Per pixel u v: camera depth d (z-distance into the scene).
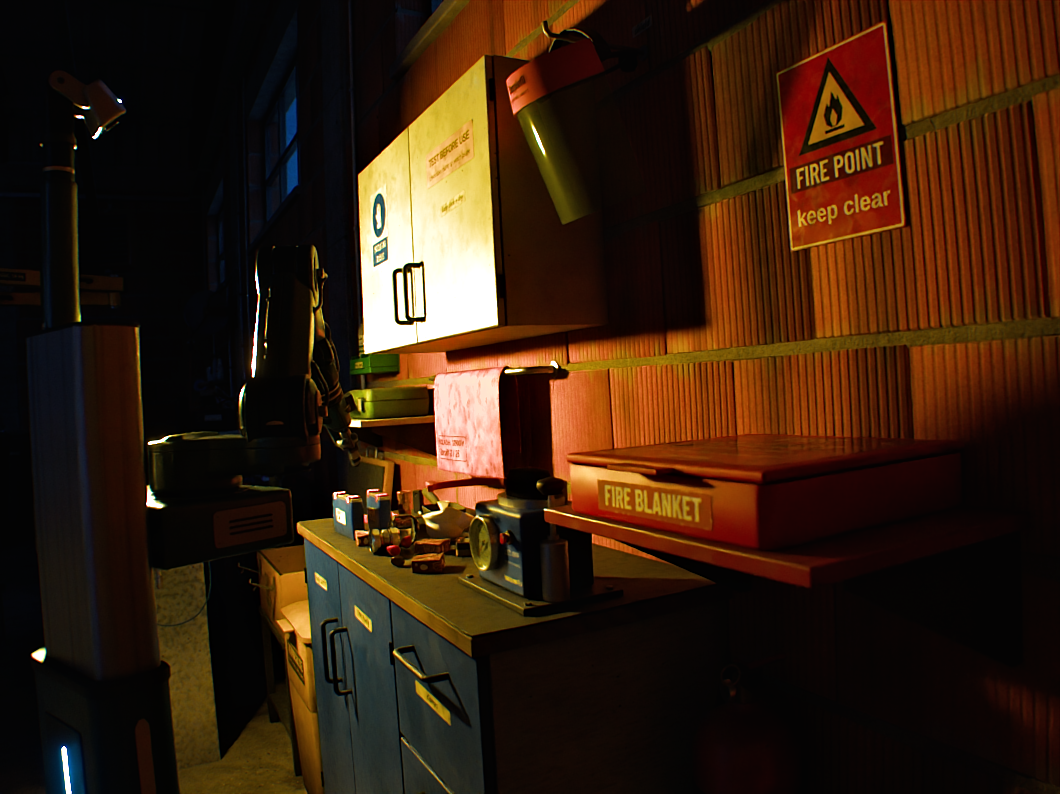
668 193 1.325
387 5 2.619
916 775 0.927
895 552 0.686
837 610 1.035
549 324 1.442
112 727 0.855
